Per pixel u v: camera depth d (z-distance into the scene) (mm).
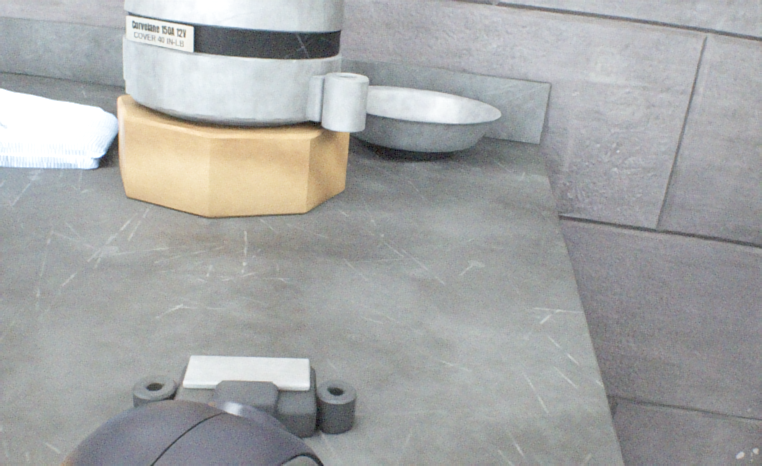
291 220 399
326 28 390
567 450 227
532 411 246
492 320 308
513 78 641
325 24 388
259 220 394
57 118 499
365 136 542
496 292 336
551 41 640
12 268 306
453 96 637
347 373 256
